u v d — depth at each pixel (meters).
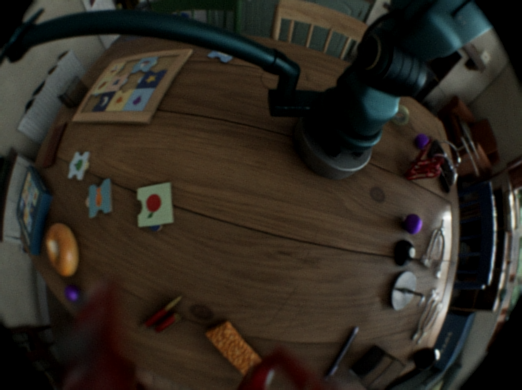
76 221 0.253
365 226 0.283
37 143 0.580
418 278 0.251
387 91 0.154
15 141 0.363
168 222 0.264
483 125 0.642
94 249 0.243
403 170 0.322
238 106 0.339
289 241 0.272
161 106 0.335
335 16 0.345
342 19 0.346
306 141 0.269
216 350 0.212
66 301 0.191
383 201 0.298
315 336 0.225
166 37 0.107
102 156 0.297
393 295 0.232
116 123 0.322
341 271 0.260
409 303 0.235
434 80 1.010
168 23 0.095
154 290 0.236
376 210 0.292
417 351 0.182
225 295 0.243
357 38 0.385
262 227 0.276
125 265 0.242
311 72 0.386
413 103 0.406
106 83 0.350
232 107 0.338
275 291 0.248
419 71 0.100
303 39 1.241
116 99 0.329
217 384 0.185
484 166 0.678
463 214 0.966
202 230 0.270
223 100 0.342
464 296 0.662
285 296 0.246
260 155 0.310
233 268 0.256
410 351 0.188
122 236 0.257
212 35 0.120
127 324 0.208
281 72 0.178
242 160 0.306
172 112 0.331
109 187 0.273
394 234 0.280
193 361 0.200
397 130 0.355
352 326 0.228
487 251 0.170
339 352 0.211
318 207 0.289
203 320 0.228
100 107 0.323
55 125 0.322
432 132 0.378
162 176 0.292
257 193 0.291
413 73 0.103
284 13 0.382
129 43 0.435
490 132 0.542
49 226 0.237
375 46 0.109
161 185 0.280
